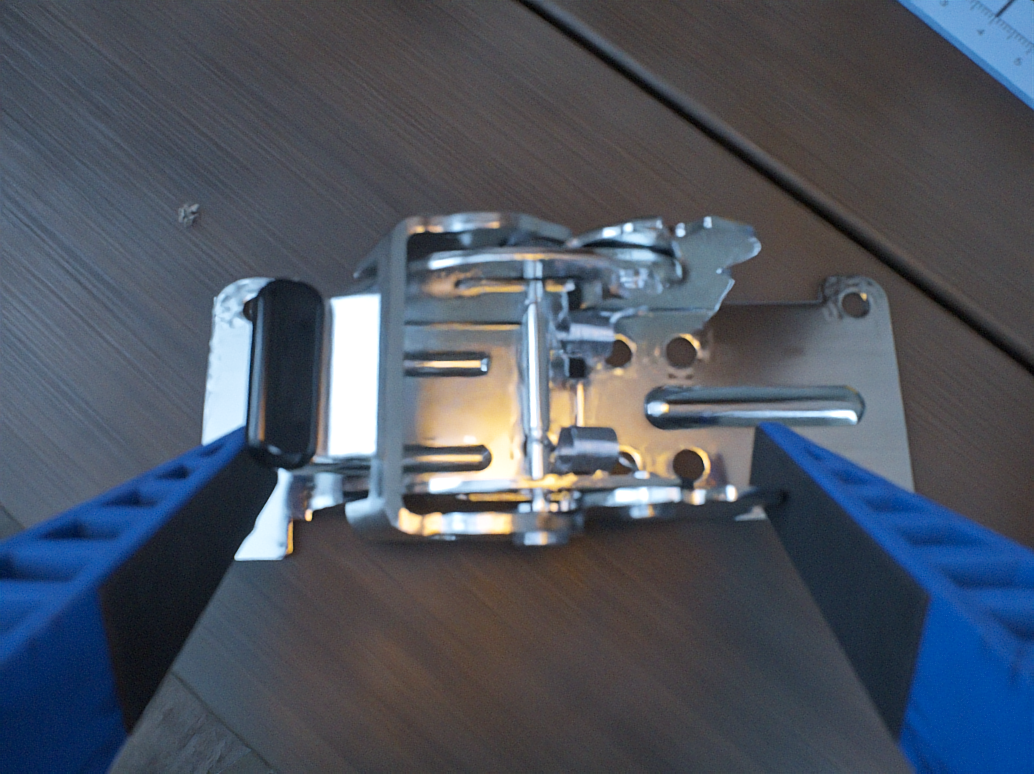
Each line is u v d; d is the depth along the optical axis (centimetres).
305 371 14.1
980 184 19.4
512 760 16.0
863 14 20.6
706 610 16.8
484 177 19.2
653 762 16.1
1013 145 19.7
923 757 9.1
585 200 19.1
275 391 13.7
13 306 18.2
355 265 18.6
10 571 9.8
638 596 16.9
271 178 19.1
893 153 19.6
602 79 19.9
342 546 17.0
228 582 16.8
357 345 14.4
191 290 18.3
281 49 20.0
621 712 16.3
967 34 20.2
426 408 17.5
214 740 89.6
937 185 19.4
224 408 17.5
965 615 8.3
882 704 9.9
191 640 16.5
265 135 19.4
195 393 17.7
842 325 18.2
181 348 18.0
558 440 15.5
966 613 8.3
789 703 16.4
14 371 17.8
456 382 17.7
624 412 17.6
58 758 8.2
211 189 19.0
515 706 16.3
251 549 16.7
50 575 9.9
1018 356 18.7
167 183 19.0
